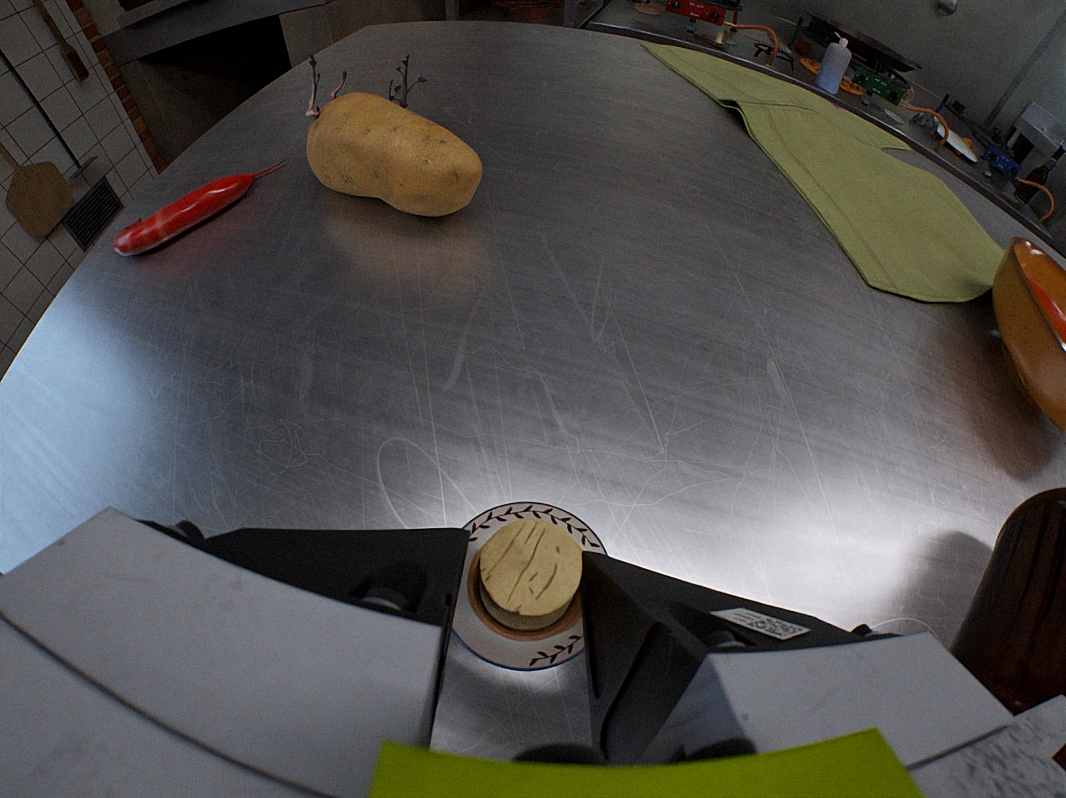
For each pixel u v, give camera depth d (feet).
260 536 0.172
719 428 0.478
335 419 0.468
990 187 3.173
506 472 0.449
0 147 2.072
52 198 2.994
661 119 0.808
